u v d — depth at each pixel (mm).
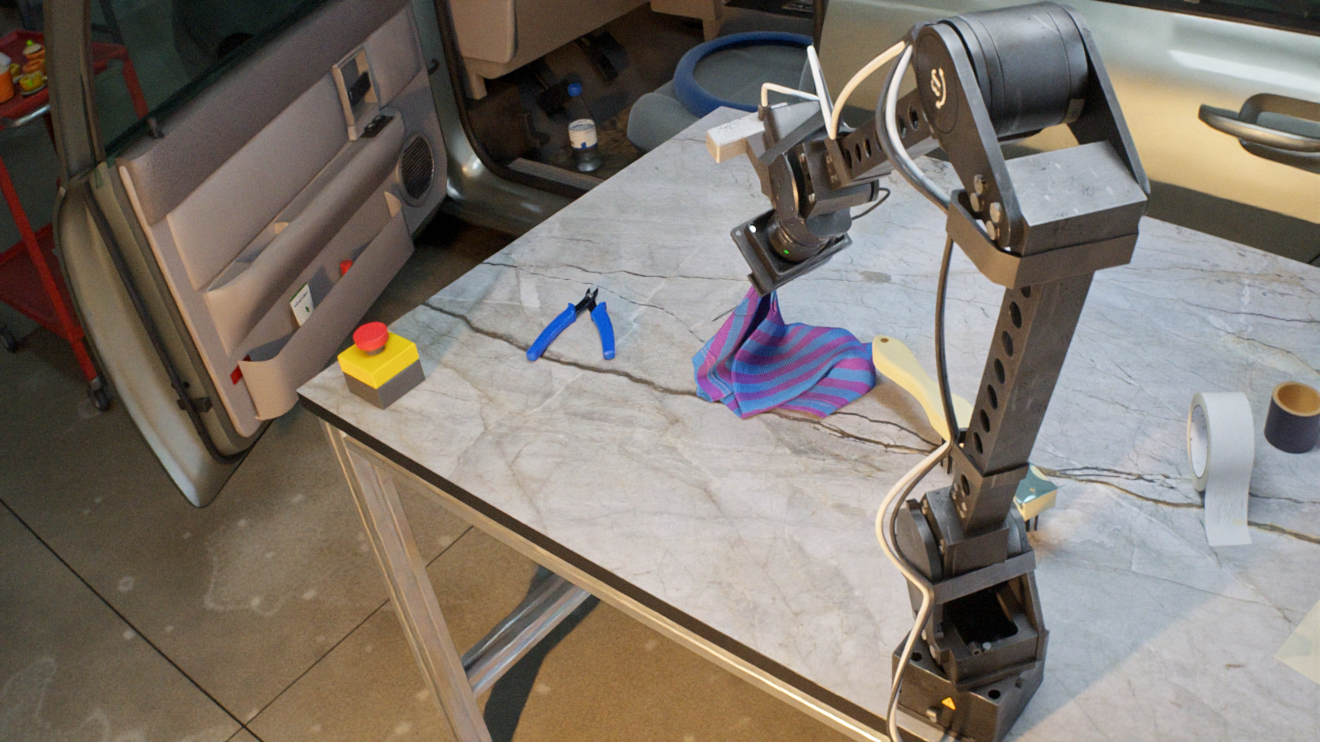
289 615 2212
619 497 1194
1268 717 874
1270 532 1030
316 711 2015
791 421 1253
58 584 2350
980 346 1313
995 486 774
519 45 2648
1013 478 772
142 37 5363
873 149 833
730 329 1266
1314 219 1463
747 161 1728
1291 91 1435
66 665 2158
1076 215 566
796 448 1218
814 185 963
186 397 1914
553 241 1614
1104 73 588
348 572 2290
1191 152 1545
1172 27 1535
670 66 3187
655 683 1987
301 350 2054
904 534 891
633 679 1999
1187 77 1521
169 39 5248
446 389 1376
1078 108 605
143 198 1704
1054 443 1171
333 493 2487
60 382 2986
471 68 2730
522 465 1252
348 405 1376
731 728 1892
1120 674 936
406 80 2421
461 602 2192
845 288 1436
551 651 2071
